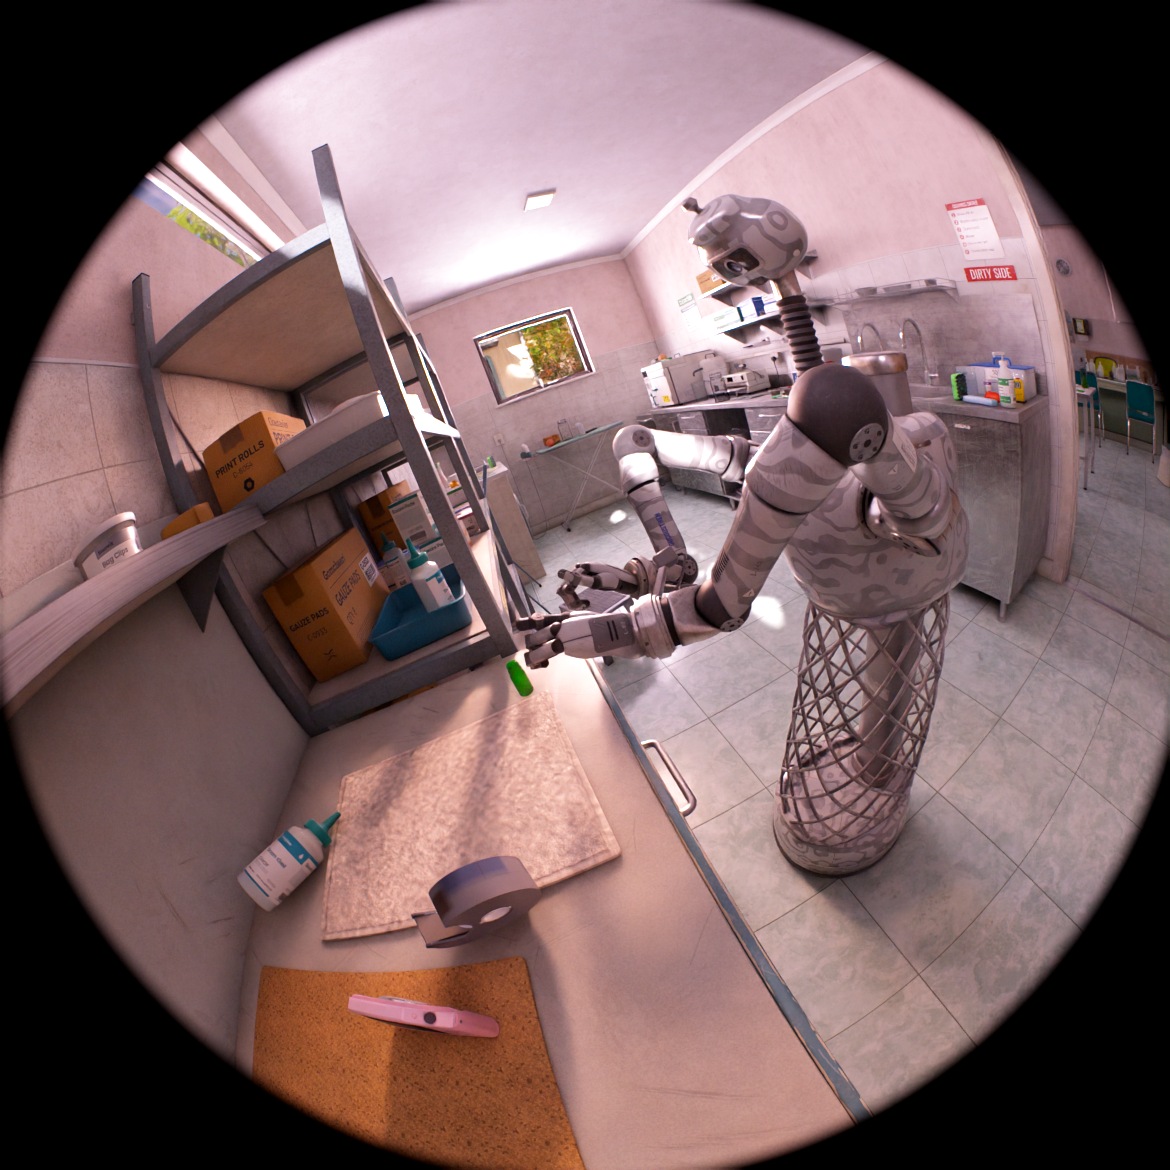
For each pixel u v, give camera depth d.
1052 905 0.270
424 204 1.561
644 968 0.198
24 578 0.107
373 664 0.698
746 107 1.023
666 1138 0.065
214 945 0.171
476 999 0.190
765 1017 0.135
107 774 0.164
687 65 0.688
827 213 1.404
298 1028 0.134
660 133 1.351
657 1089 0.105
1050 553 1.105
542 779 0.395
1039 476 0.915
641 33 0.470
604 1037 0.152
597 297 3.813
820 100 0.766
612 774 0.379
